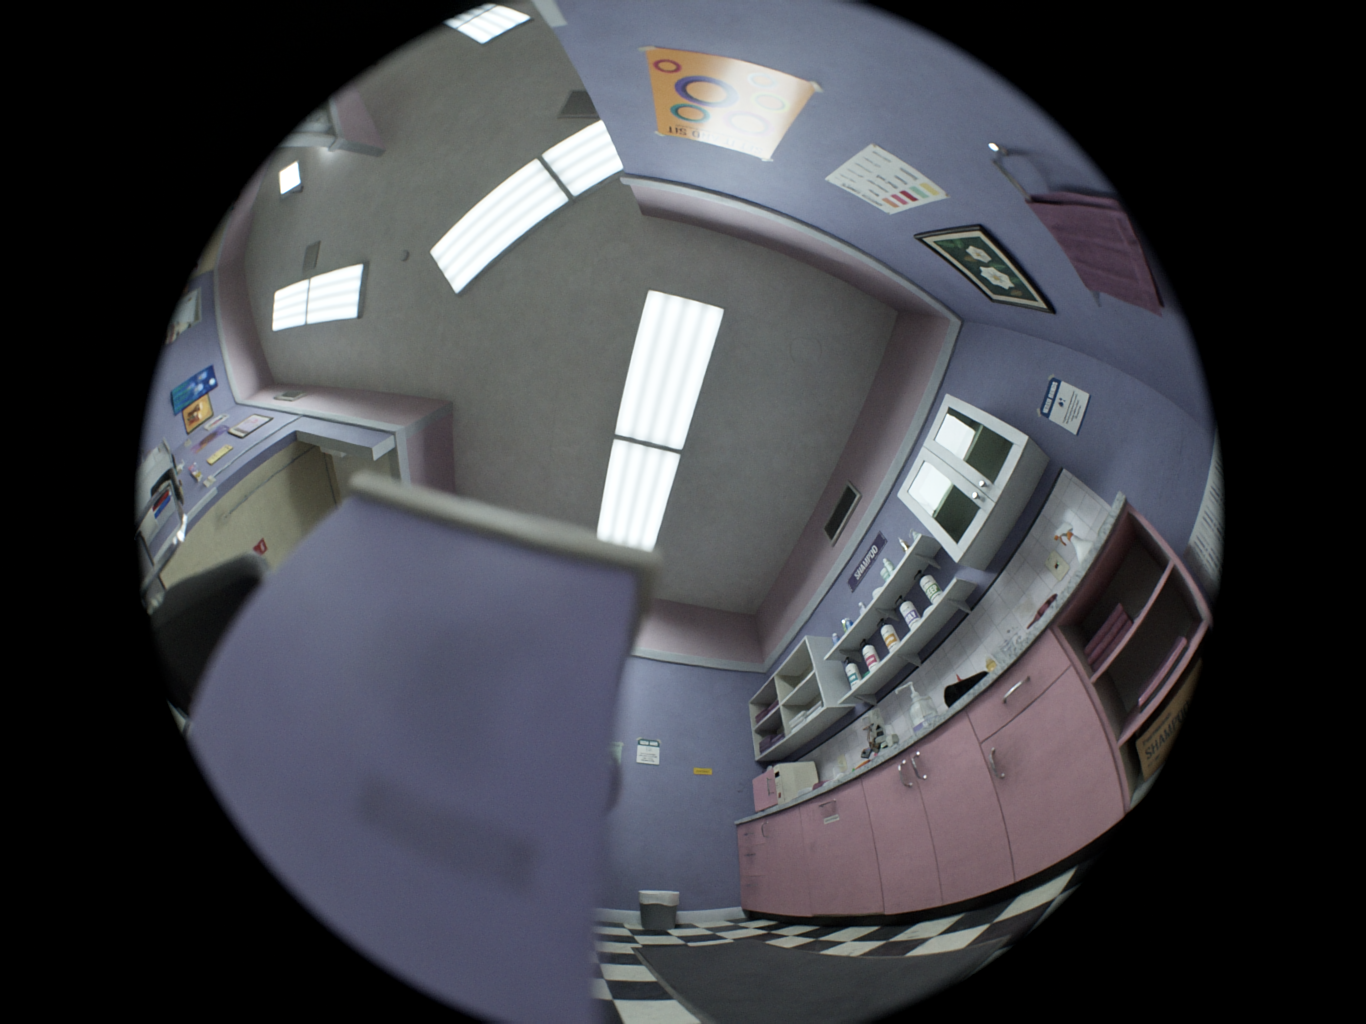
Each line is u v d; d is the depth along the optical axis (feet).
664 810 6.248
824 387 8.372
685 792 6.786
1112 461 1.680
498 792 0.445
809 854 3.528
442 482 9.063
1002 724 1.901
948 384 5.295
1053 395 2.730
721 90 1.246
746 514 10.573
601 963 0.179
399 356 7.470
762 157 2.426
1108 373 1.518
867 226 3.266
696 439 9.276
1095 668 1.160
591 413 8.858
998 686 2.172
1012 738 1.688
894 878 1.857
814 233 4.299
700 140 2.322
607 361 8.105
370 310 6.425
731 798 6.816
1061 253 0.898
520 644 0.759
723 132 2.041
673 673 9.981
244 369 4.570
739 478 9.908
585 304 7.273
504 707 0.608
